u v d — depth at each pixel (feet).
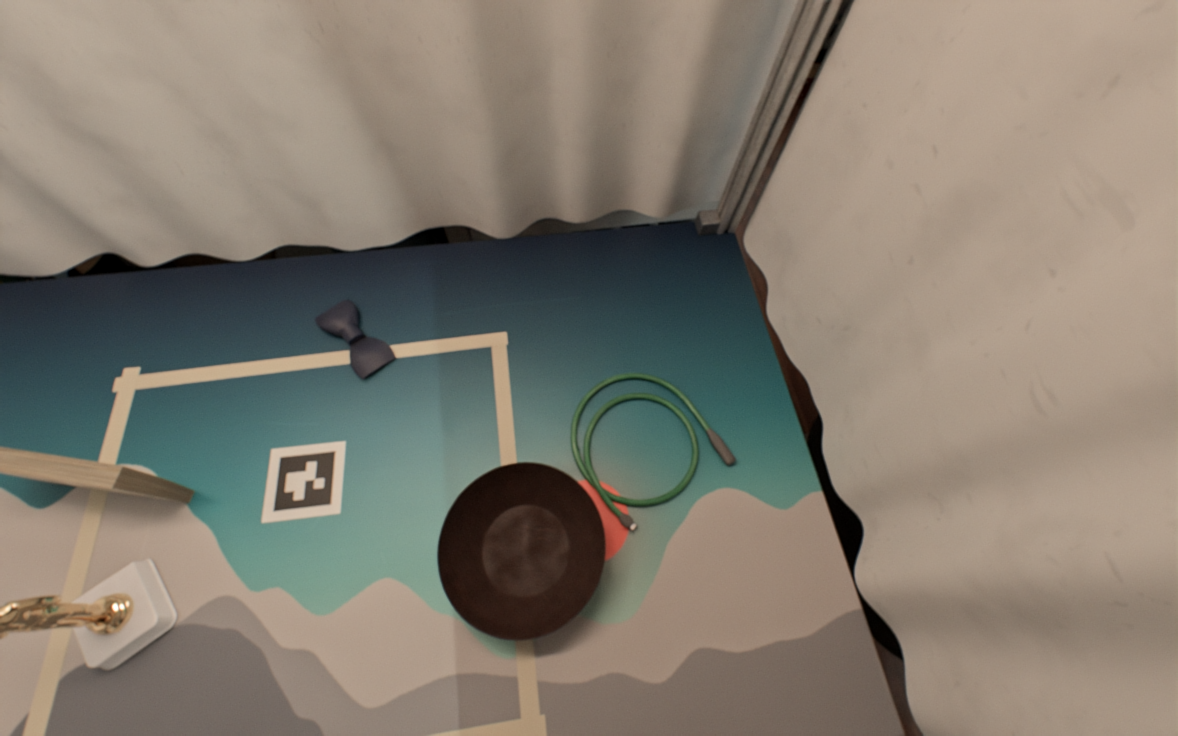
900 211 1.510
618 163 2.291
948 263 1.415
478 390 2.130
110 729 1.586
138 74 1.599
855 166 1.708
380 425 2.044
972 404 1.338
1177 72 0.887
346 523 1.880
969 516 1.431
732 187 2.297
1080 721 1.163
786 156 2.042
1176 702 0.992
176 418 2.013
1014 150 1.166
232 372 2.106
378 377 2.132
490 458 2.011
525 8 1.624
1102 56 0.971
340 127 1.838
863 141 1.667
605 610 1.802
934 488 1.553
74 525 1.829
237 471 1.939
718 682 1.726
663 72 1.894
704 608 1.822
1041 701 1.264
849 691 1.735
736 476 2.032
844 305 1.844
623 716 1.671
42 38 1.425
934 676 1.632
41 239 2.130
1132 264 0.962
